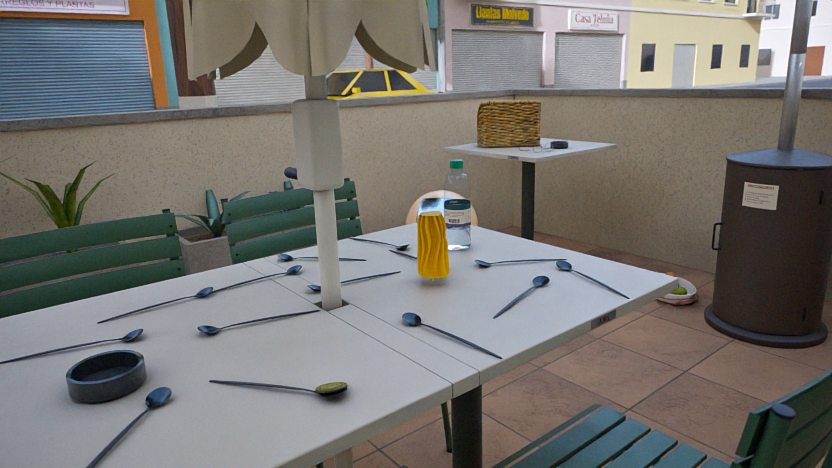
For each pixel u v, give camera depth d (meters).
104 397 0.788
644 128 3.515
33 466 0.664
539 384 2.226
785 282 2.397
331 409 0.758
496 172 4.301
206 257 2.670
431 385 0.808
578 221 4.025
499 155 3.062
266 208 1.798
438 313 1.050
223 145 2.989
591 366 2.348
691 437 1.879
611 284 1.162
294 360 0.893
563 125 3.976
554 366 2.357
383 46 0.889
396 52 0.892
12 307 1.387
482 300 1.102
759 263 2.428
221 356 0.914
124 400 0.796
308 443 0.689
